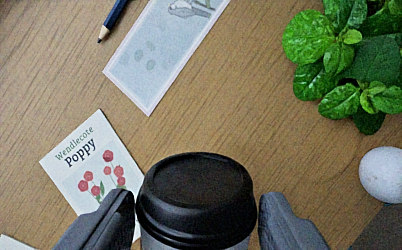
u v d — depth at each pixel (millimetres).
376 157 197
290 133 220
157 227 99
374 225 1078
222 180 121
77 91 212
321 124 219
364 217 232
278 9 206
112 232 88
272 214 98
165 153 220
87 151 216
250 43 209
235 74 212
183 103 215
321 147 222
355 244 1089
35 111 213
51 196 224
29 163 219
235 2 204
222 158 140
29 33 205
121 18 204
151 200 104
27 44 206
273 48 210
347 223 232
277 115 217
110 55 208
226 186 116
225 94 214
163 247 100
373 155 201
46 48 206
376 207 231
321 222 232
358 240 1087
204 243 95
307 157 223
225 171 130
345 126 220
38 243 230
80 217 92
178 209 97
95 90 212
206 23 205
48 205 225
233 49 209
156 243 102
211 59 210
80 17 204
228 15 205
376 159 196
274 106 216
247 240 111
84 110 214
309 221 91
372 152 204
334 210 231
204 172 129
